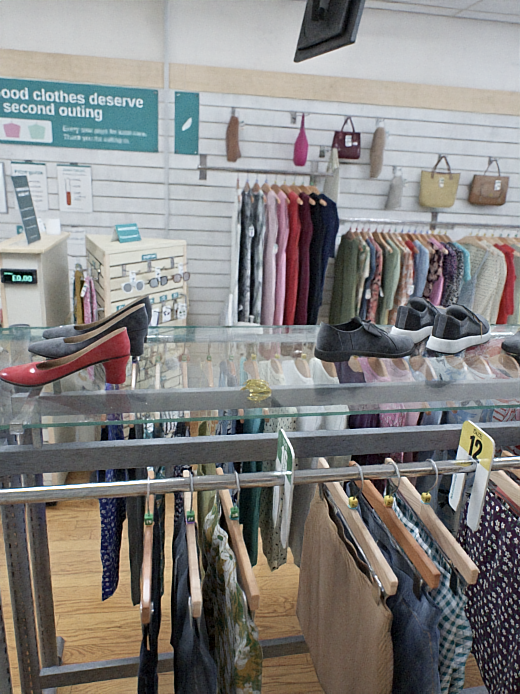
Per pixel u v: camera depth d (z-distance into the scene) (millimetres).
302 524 1670
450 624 882
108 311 2446
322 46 2449
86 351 1090
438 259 3488
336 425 1603
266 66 3465
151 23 3303
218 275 3844
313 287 3488
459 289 3551
